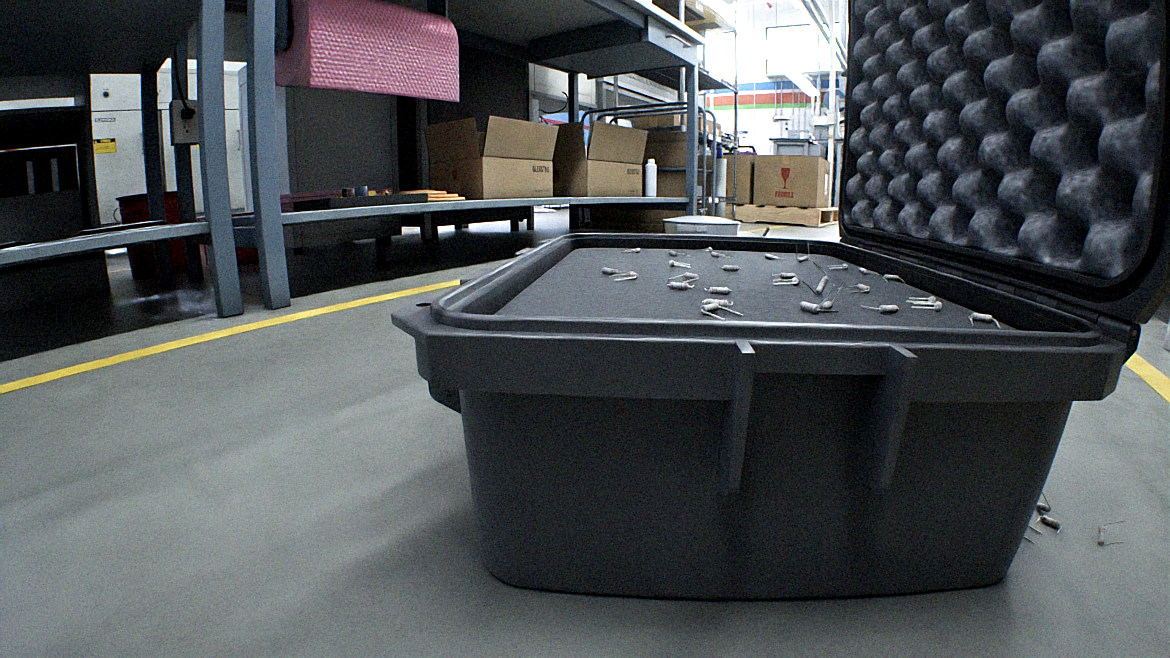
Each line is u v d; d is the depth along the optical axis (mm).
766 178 3390
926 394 163
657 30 1747
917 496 188
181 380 488
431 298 240
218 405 427
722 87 3198
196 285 1161
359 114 1835
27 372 493
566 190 1949
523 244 1857
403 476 326
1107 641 148
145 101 1014
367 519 277
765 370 169
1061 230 212
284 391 467
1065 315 188
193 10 732
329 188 1798
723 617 207
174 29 795
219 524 258
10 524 217
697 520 203
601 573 217
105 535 230
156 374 504
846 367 165
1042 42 206
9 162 1182
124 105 2188
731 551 206
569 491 206
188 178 1152
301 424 397
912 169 366
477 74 2104
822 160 3274
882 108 407
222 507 274
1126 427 336
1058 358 152
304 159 1691
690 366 171
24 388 439
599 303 275
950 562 196
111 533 232
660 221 2486
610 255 485
